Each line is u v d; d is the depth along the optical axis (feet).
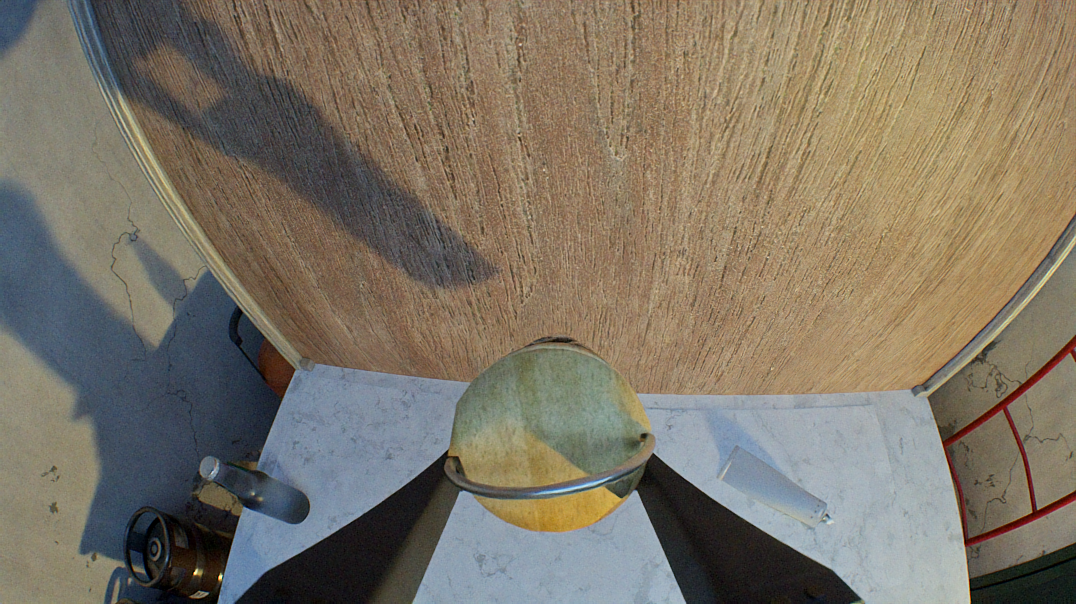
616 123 0.879
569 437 0.398
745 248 1.132
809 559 0.201
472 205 1.116
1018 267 0.932
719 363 1.654
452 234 1.212
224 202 1.151
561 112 0.872
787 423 1.750
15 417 0.965
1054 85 0.386
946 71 0.558
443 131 0.933
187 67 0.734
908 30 0.529
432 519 0.327
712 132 0.860
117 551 1.629
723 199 1.007
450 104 0.873
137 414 2.257
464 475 0.427
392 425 1.840
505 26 0.719
